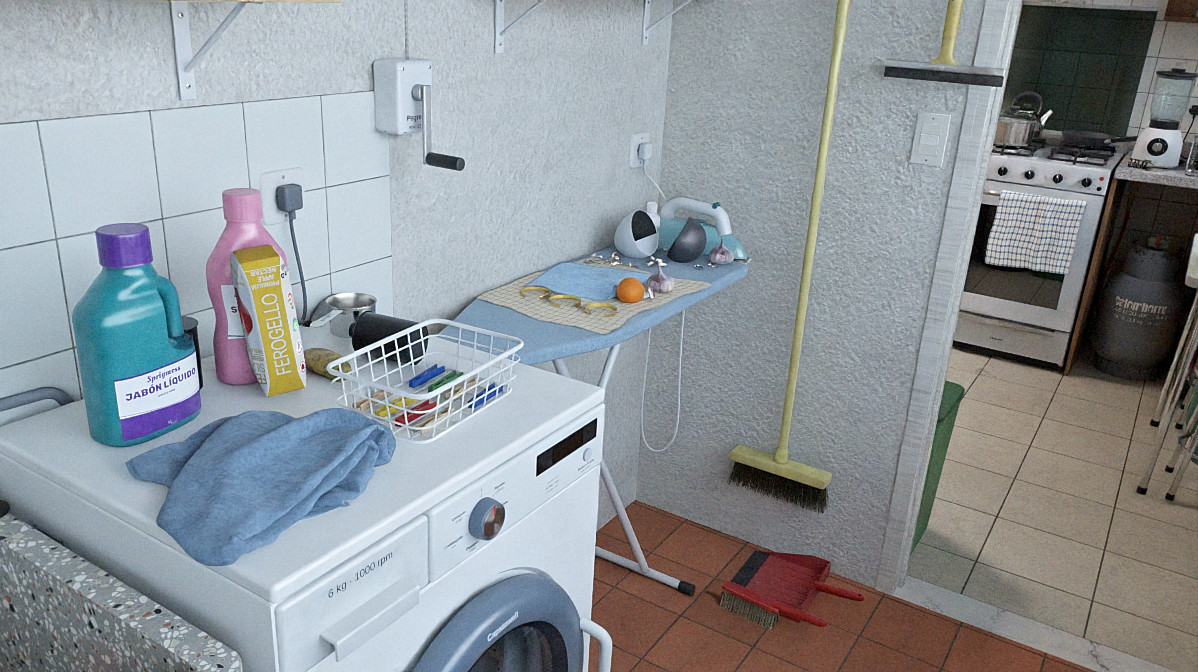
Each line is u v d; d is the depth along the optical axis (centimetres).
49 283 120.9
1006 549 274.9
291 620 91.8
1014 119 392.2
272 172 145.6
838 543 255.8
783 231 239.6
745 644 229.5
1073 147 427.7
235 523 94.3
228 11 133.7
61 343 124.0
